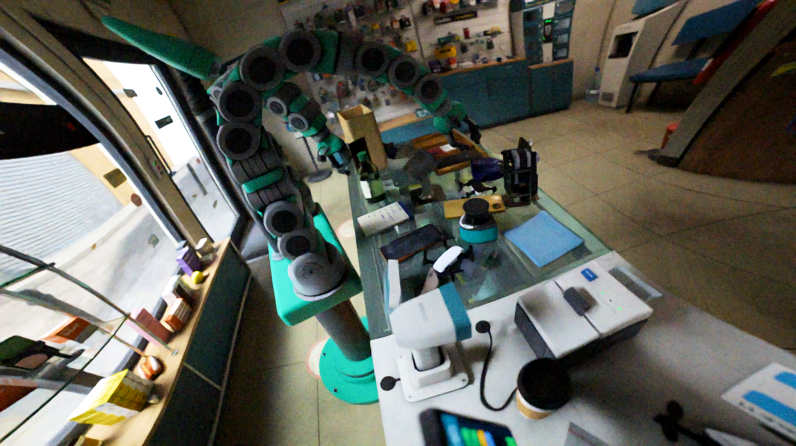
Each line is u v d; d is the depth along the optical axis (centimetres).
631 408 29.4
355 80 329.6
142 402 102.2
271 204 62.3
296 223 64.8
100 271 372.3
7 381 80.4
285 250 67.8
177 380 111.9
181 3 248.6
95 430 100.2
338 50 46.5
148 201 177.1
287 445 117.1
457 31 305.3
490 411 34.7
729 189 161.3
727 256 127.3
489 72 308.0
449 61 320.6
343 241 243.1
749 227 137.7
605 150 241.0
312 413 129.2
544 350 34.7
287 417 129.7
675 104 277.3
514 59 302.0
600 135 267.6
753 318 106.0
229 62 291.3
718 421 27.9
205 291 160.6
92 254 459.1
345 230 255.5
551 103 338.2
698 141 174.9
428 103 59.9
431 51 318.3
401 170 90.0
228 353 161.8
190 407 114.4
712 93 165.6
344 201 300.0
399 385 42.4
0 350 80.5
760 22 151.1
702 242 136.0
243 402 141.8
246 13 263.6
